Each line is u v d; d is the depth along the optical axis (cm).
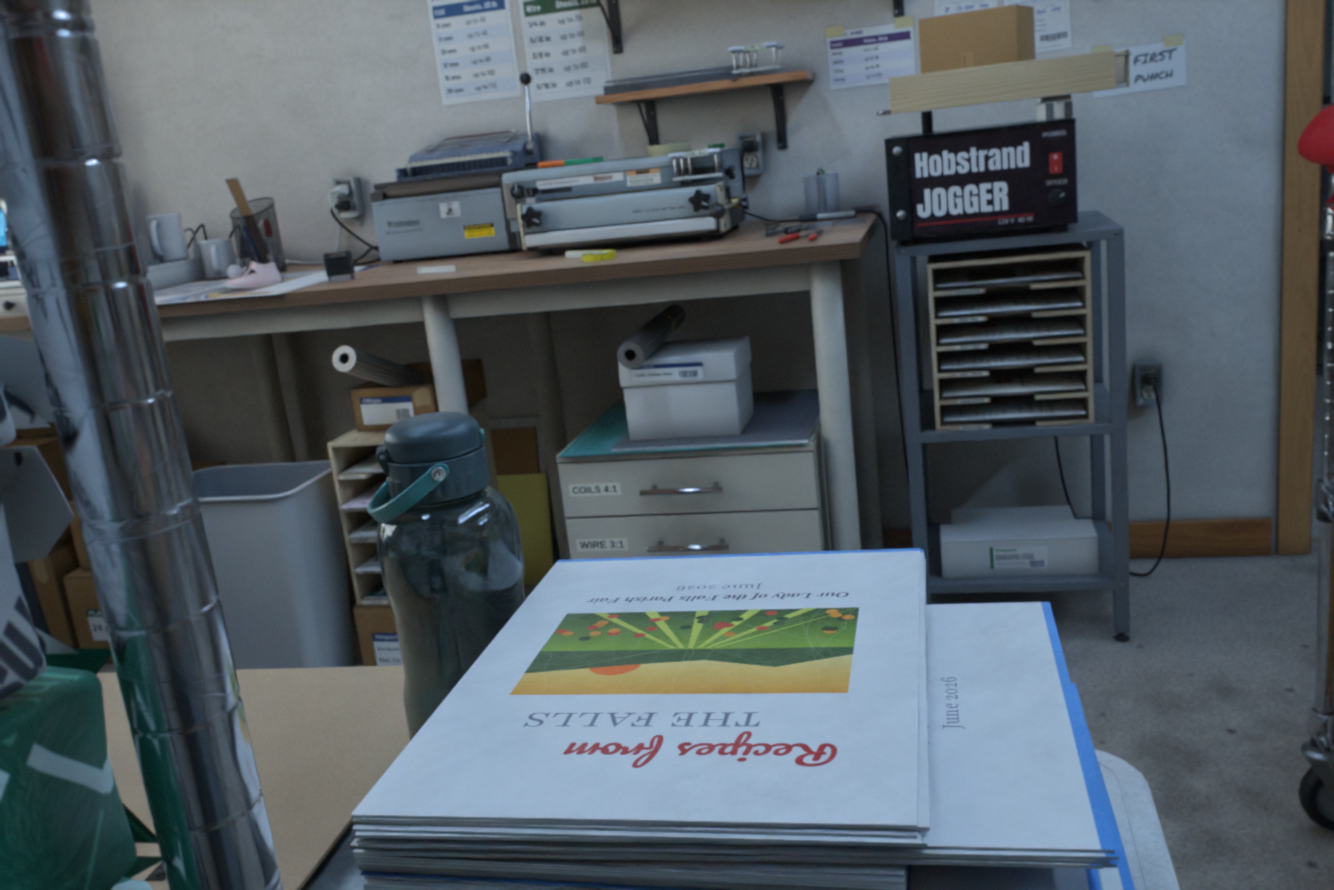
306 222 323.5
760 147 287.1
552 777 47.4
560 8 293.2
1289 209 268.2
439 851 45.8
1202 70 266.0
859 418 293.2
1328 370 165.0
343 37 307.4
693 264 226.4
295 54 311.5
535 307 242.5
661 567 69.4
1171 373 284.7
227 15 312.7
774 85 277.0
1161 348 283.7
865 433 294.0
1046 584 253.5
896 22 277.1
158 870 68.0
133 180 331.6
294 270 305.8
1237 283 276.2
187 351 342.4
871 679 52.7
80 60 24.3
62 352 25.0
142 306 25.7
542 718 52.5
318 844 69.1
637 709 52.3
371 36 305.7
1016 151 230.3
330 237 323.1
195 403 346.4
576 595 66.6
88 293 24.8
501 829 45.0
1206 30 263.7
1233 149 268.9
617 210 254.8
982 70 230.3
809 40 282.6
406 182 288.0
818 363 232.0
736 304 303.4
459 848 45.3
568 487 245.6
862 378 290.5
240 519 256.3
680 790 45.4
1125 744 213.7
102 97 24.8
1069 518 277.8
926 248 240.4
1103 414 249.3
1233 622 256.5
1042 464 297.2
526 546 325.7
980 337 244.8
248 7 310.9
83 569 303.3
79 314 24.8
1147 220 276.8
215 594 27.8
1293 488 284.0
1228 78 265.3
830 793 44.1
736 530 240.0
